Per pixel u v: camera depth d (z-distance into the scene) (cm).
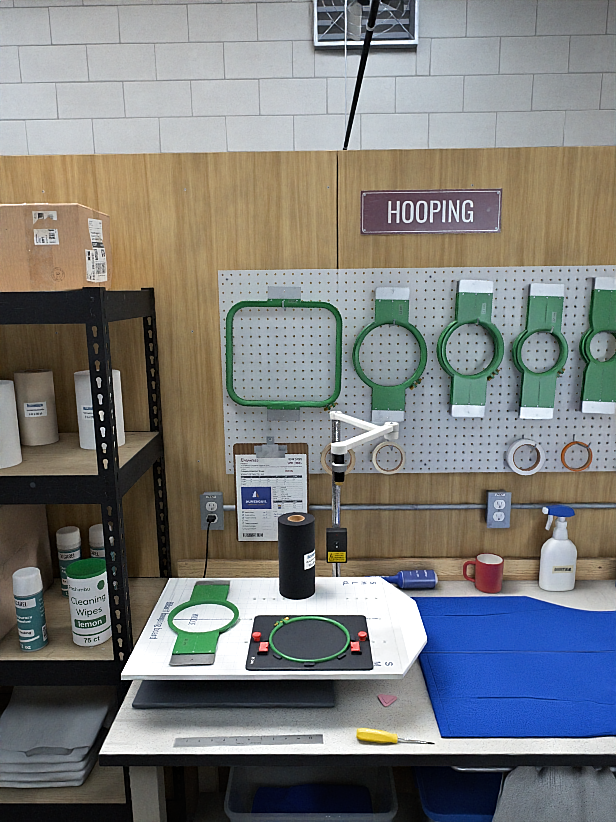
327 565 193.9
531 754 122.1
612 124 368.0
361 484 191.6
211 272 179.1
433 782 171.8
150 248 178.0
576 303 177.0
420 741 125.1
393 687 142.8
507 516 188.1
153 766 130.1
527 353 180.1
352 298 177.6
